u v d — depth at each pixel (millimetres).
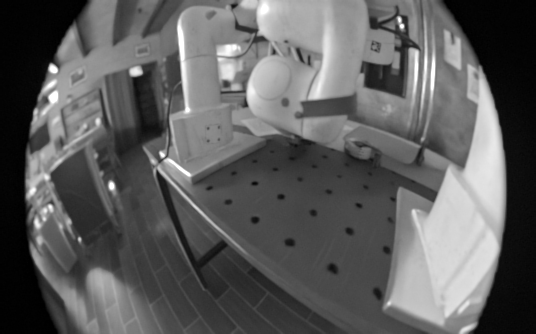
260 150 362
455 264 63
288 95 152
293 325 769
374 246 152
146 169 2415
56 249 609
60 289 537
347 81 123
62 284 590
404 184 244
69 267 752
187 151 296
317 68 1334
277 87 151
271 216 199
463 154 373
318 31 111
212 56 259
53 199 771
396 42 137
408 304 83
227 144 339
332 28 100
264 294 930
